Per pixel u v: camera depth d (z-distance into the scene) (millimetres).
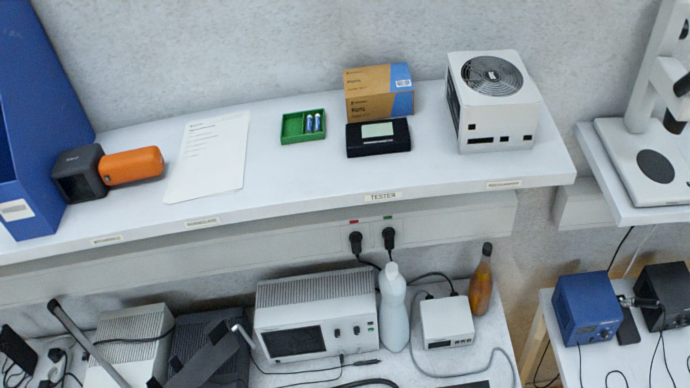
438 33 841
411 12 804
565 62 912
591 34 868
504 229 1181
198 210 731
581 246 1370
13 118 614
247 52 810
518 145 789
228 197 744
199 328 1190
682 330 1315
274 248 1115
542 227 1286
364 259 1284
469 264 1363
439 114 851
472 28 840
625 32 868
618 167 924
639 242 1393
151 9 715
